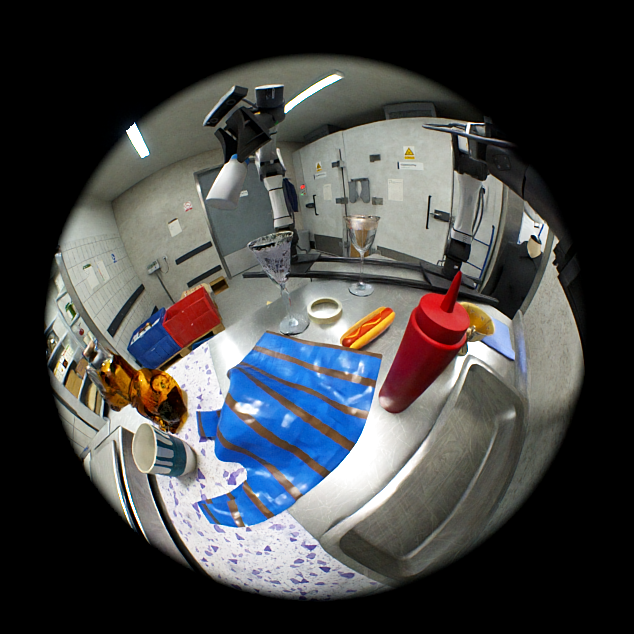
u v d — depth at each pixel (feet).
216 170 5.121
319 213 8.444
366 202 5.961
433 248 4.780
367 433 0.615
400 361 0.458
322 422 0.597
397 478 0.315
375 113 2.447
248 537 0.230
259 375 0.806
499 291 1.727
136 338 3.364
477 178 0.405
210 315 5.019
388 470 0.467
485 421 0.445
